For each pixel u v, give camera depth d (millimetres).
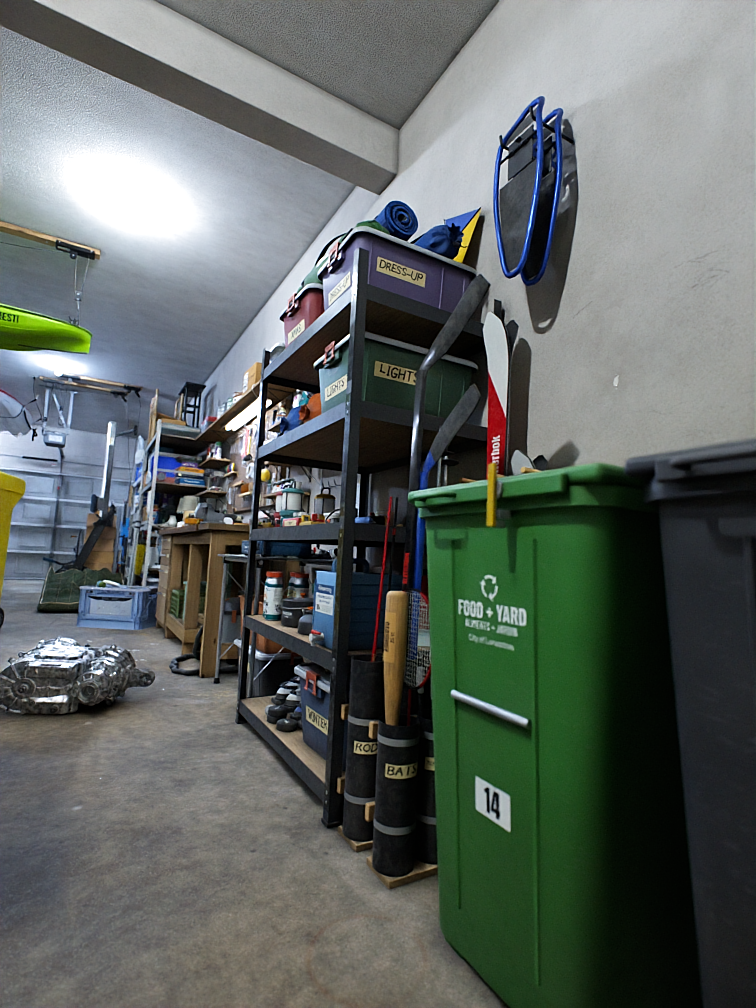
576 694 782
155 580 5724
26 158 3163
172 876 1202
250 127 2534
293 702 2167
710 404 1260
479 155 2170
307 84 2559
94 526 7016
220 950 987
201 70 2295
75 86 2647
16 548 10064
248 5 2215
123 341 5936
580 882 767
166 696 2646
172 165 3164
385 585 1672
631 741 789
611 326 1526
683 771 653
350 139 2665
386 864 1215
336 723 1480
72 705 2322
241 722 2281
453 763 1017
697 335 1303
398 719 1279
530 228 1587
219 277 4441
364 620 1622
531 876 841
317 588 1714
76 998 868
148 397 8126
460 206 2255
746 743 581
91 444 10837
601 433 1522
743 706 585
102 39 2127
